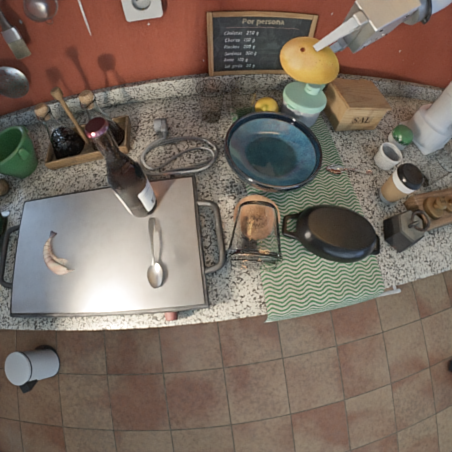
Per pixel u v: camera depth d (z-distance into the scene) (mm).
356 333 1248
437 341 1199
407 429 1009
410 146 598
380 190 526
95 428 1043
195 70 593
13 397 1064
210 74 593
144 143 581
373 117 562
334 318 1285
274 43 524
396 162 518
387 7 226
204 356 1217
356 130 609
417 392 1090
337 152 576
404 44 512
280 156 543
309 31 494
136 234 458
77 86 566
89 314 403
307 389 1143
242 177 483
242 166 519
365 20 238
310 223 452
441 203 440
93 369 1169
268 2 431
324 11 448
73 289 417
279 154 545
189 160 561
